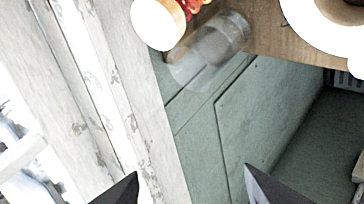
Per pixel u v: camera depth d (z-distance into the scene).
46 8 0.420
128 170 0.574
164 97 0.630
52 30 0.443
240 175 0.979
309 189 1.115
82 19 0.395
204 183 0.835
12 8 0.417
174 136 0.686
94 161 0.585
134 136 0.514
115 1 0.466
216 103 0.771
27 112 0.478
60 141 0.521
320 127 1.302
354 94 1.400
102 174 0.608
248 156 0.989
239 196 1.012
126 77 0.518
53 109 0.497
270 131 1.076
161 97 0.596
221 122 0.811
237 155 0.929
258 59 0.881
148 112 0.578
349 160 1.170
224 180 0.919
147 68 0.549
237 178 0.967
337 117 1.324
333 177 1.132
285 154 1.238
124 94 0.475
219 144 0.845
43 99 0.480
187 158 0.745
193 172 0.780
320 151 1.220
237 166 0.947
